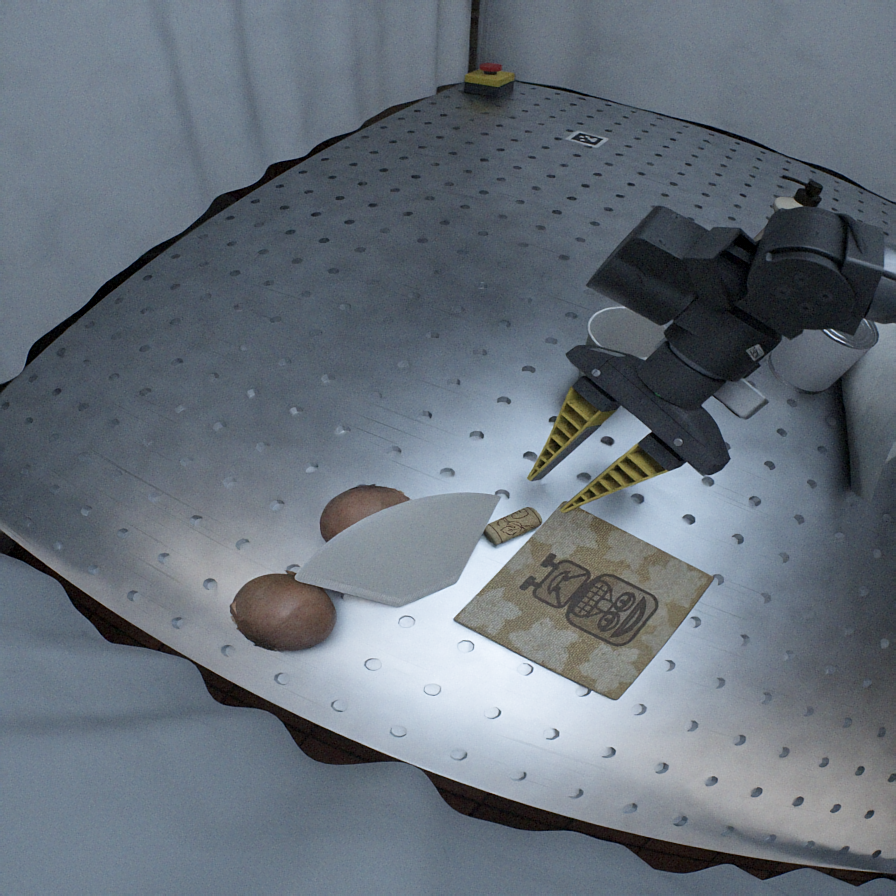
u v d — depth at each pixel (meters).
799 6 0.541
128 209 0.609
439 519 0.448
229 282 0.652
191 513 0.510
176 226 0.690
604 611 0.461
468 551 0.478
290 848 0.173
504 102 0.916
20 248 0.499
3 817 0.092
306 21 0.567
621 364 0.385
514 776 0.410
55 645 0.271
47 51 0.334
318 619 0.410
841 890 0.253
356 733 0.419
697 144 0.865
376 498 0.447
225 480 0.530
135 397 0.571
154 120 0.524
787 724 0.414
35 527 0.496
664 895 0.224
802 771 0.388
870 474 0.472
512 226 0.706
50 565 0.478
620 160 0.810
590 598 0.467
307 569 0.415
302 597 0.410
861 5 0.470
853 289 0.238
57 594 0.447
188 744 0.244
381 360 0.595
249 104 0.632
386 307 0.630
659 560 0.483
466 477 0.533
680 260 0.291
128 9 0.354
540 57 0.907
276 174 2.181
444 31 0.814
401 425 0.558
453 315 0.626
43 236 0.515
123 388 0.577
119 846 0.124
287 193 0.744
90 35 0.353
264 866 0.147
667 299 0.319
